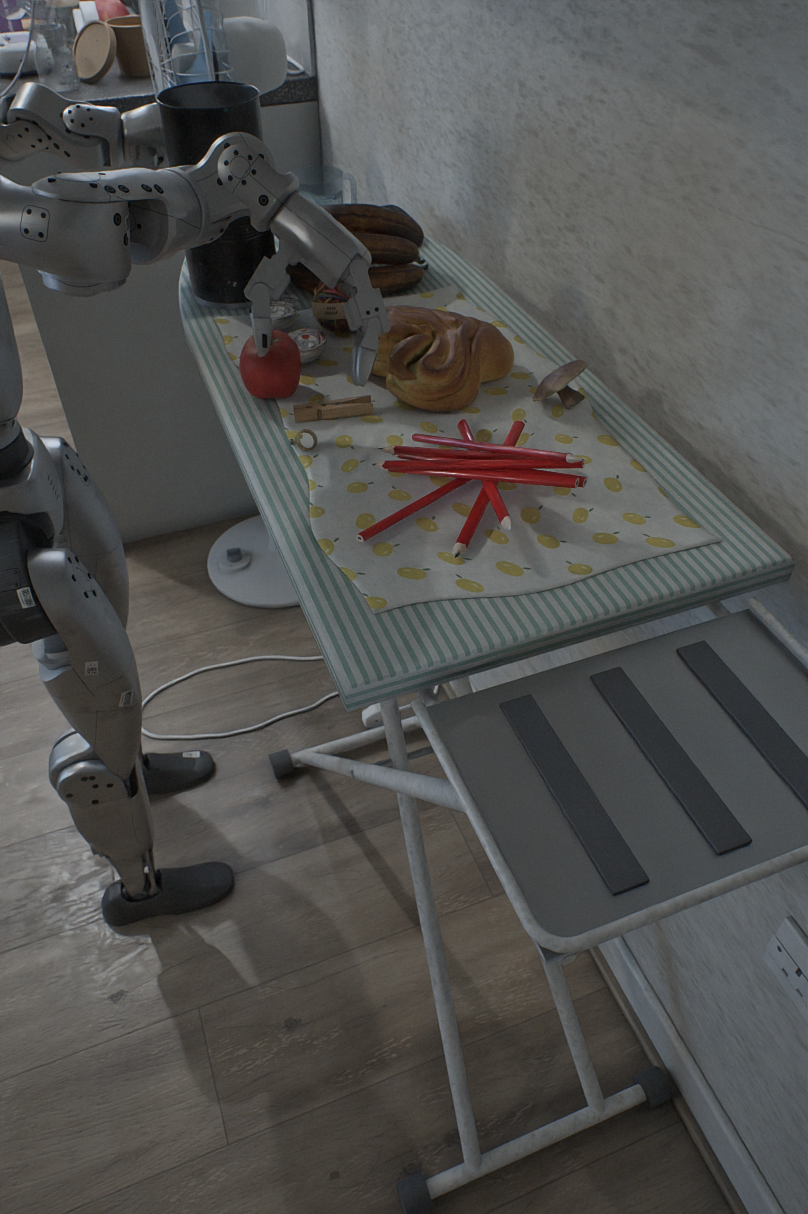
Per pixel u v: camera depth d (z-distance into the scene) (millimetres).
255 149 716
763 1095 1018
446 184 1191
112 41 1528
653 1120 1186
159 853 1482
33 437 1007
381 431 800
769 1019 963
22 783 1586
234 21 1312
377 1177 1140
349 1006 1298
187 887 1396
